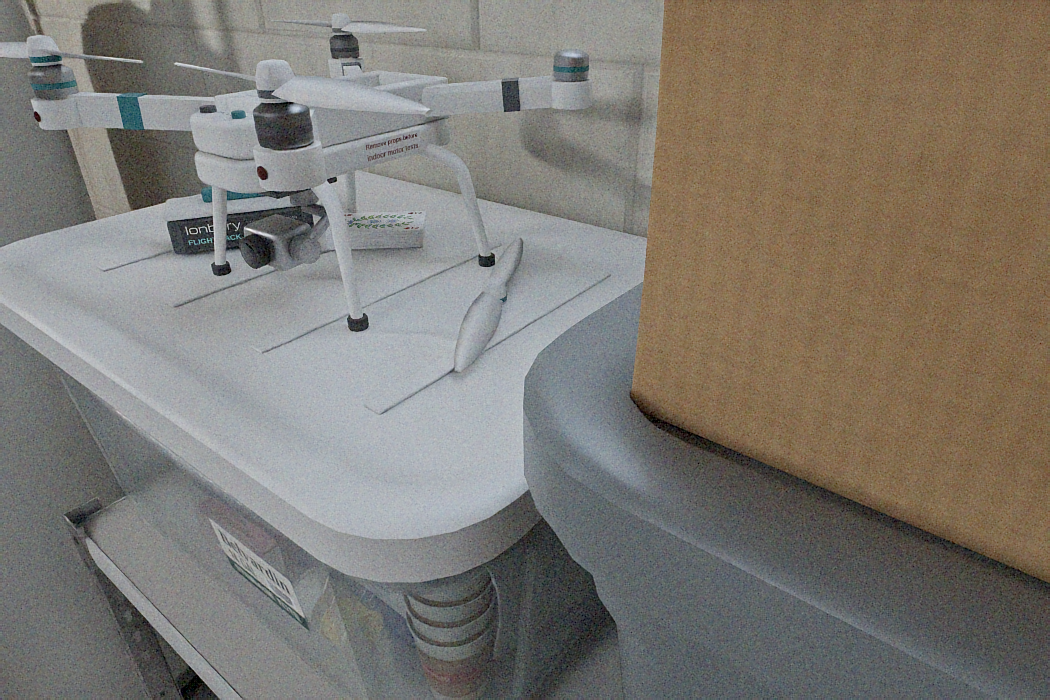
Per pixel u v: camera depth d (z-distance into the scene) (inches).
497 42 27.84
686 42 6.68
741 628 6.73
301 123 13.54
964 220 5.71
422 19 29.85
